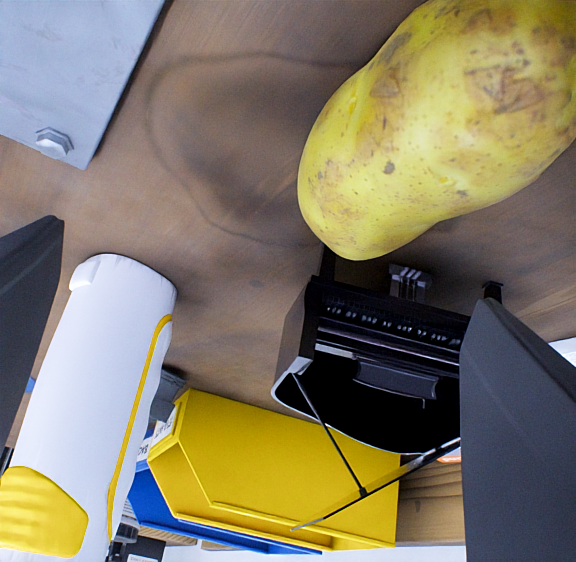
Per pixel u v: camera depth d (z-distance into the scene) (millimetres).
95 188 264
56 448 264
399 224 174
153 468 549
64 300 372
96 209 278
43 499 254
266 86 198
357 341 256
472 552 98
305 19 175
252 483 469
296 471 487
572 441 79
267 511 465
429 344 264
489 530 94
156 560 959
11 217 296
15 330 90
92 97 204
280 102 204
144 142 232
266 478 475
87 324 290
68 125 218
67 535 255
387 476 284
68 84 201
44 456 262
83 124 216
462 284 284
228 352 403
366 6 168
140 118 221
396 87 143
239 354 403
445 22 139
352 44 179
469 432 105
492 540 93
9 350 89
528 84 132
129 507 724
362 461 513
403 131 145
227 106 209
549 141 140
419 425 330
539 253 254
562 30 130
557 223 235
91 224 290
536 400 88
